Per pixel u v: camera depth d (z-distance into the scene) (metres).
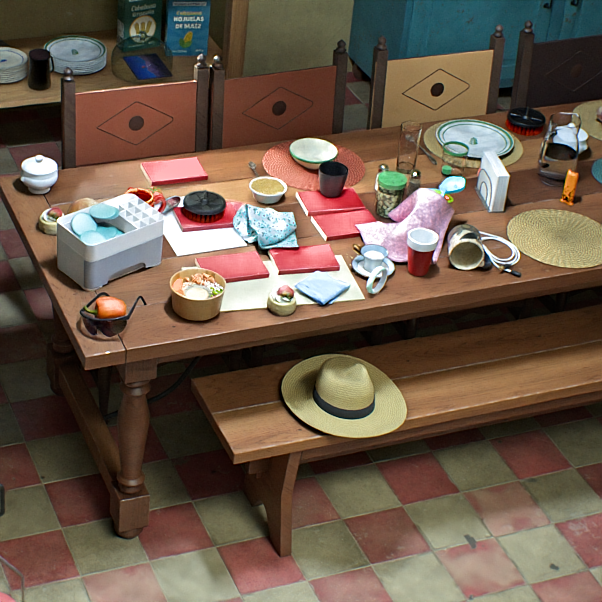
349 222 4.532
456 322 5.491
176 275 4.140
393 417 4.293
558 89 5.390
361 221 4.541
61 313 4.111
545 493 4.754
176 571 4.377
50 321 5.341
